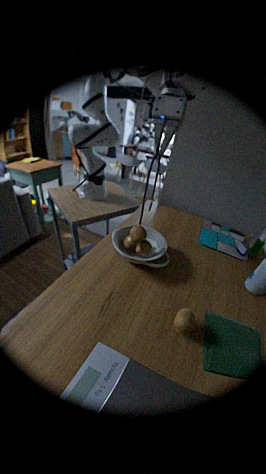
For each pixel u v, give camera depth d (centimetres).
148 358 26.8
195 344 29.7
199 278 44.1
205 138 60.3
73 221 69.6
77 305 32.7
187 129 61.1
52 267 139.9
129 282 39.5
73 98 387.6
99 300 34.5
